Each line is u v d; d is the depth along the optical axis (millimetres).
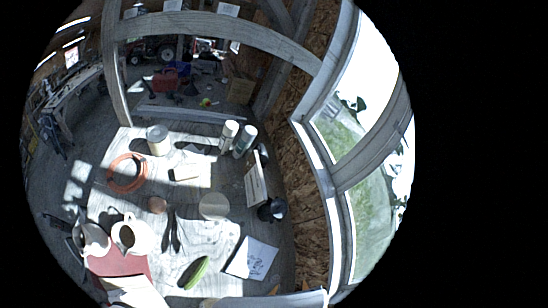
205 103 888
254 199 466
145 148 591
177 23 267
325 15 166
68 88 870
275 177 647
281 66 613
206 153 657
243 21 270
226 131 537
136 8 193
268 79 785
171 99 915
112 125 1801
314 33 316
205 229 419
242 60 1624
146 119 708
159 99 889
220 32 310
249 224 460
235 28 295
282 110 715
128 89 2666
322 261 201
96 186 382
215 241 393
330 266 143
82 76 1199
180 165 580
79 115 1710
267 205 432
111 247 244
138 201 421
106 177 412
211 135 747
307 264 262
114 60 319
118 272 176
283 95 700
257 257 351
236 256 347
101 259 176
